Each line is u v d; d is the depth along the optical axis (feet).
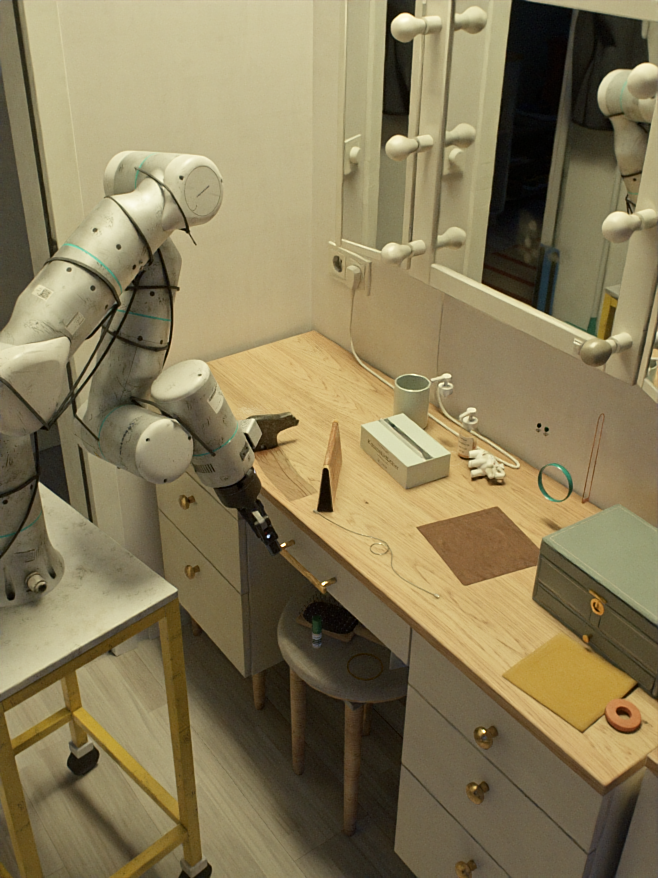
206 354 7.184
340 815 6.682
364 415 6.497
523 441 6.027
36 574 4.745
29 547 4.694
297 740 6.752
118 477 7.203
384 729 7.336
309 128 6.840
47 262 4.319
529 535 5.391
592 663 4.538
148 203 4.423
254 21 6.222
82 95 5.769
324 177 6.918
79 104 5.782
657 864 4.070
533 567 5.153
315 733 7.294
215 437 4.824
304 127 6.811
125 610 4.727
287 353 7.268
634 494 5.399
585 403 5.495
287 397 6.693
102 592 4.837
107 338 4.806
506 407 6.061
